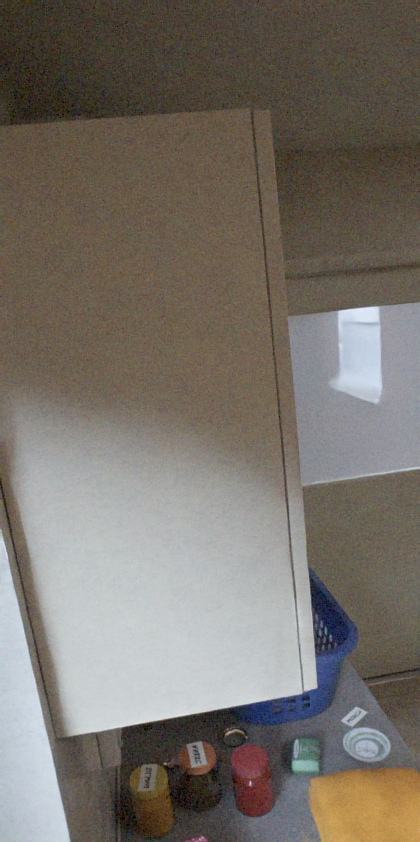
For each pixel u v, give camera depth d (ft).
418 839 3.239
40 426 1.991
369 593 8.839
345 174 7.074
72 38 3.472
